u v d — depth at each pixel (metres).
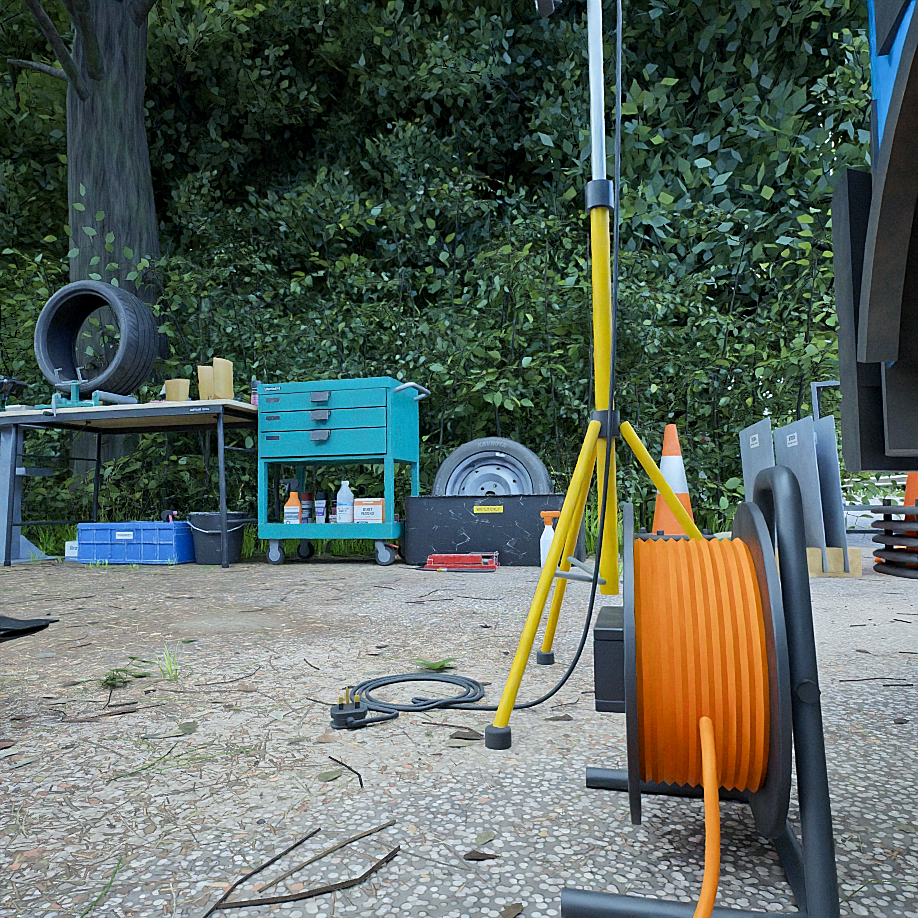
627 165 5.223
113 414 3.535
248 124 8.196
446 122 8.480
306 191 6.984
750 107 5.170
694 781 0.544
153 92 7.263
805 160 5.454
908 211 0.745
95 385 3.742
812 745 0.488
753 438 2.984
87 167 5.159
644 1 5.814
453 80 6.028
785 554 0.528
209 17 6.785
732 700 0.505
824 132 5.081
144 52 5.534
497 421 4.273
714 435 4.958
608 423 1.045
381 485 4.367
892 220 0.754
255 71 7.146
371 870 0.568
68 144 5.315
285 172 8.574
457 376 4.904
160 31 6.640
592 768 0.739
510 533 3.289
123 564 3.695
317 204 7.140
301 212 6.886
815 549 2.666
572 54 5.593
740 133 5.308
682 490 2.996
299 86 7.626
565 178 5.487
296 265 8.057
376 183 8.139
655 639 0.524
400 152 6.398
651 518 5.443
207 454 4.814
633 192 5.144
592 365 4.506
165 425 4.230
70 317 4.059
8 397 4.084
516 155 7.222
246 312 4.948
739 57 5.984
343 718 0.939
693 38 5.872
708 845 0.452
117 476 5.045
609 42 5.381
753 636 0.510
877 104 0.868
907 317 0.806
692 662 0.513
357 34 7.100
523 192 5.732
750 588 0.530
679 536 2.900
